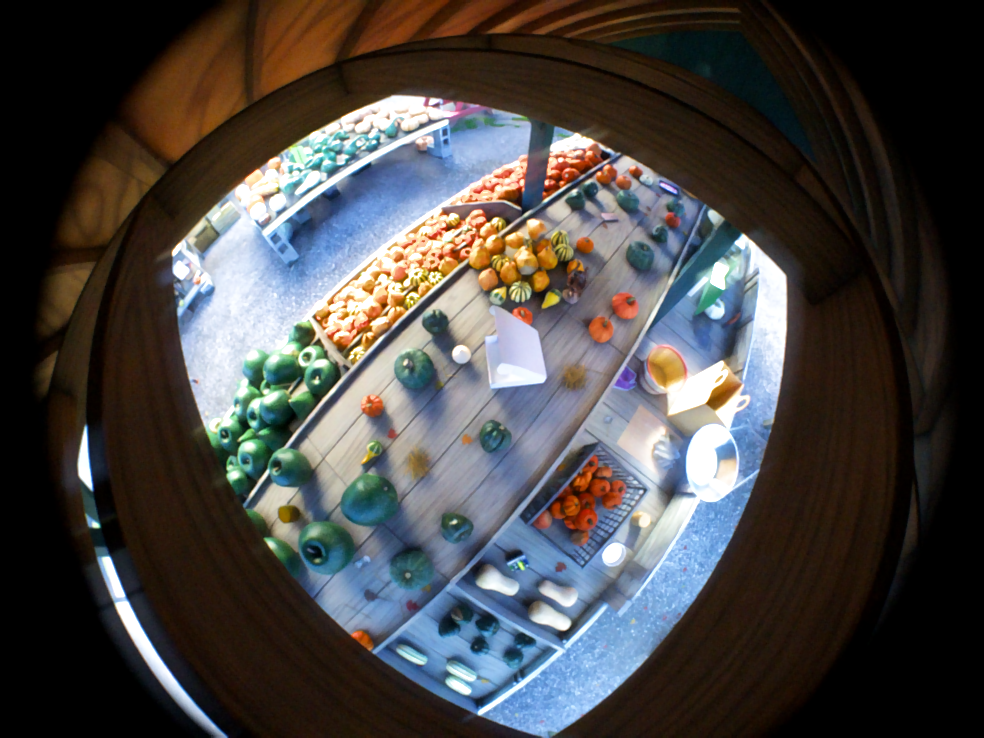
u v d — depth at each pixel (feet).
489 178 6.021
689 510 3.492
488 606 3.231
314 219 10.141
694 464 3.126
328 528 2.409
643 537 3.975
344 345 4.054
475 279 4.201
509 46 1.404
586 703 3.949
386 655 2.866
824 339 0.467
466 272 4.248
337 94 1.093
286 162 8.923
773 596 0.232
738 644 0.210
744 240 7.071
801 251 0.496
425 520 2.996
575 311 4.047
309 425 3.330
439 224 5.643
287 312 8.319
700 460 3.143
